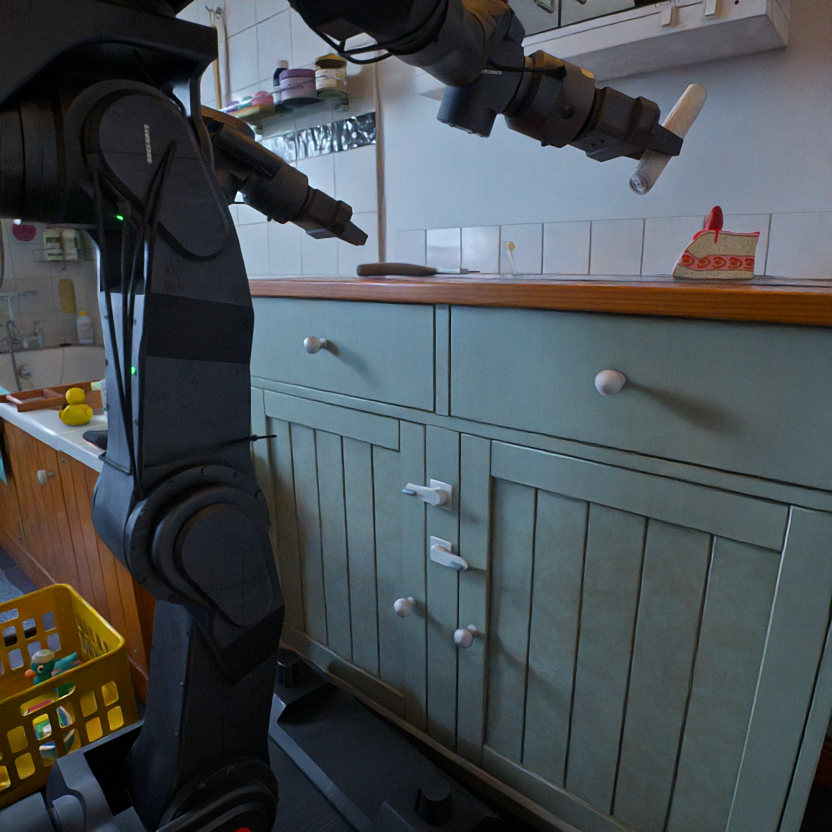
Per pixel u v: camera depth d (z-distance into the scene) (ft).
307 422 3.359
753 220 2.931
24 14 1.287
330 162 4.840
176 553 1.693
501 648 2.747
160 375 1.711
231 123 2.761
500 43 1.972
